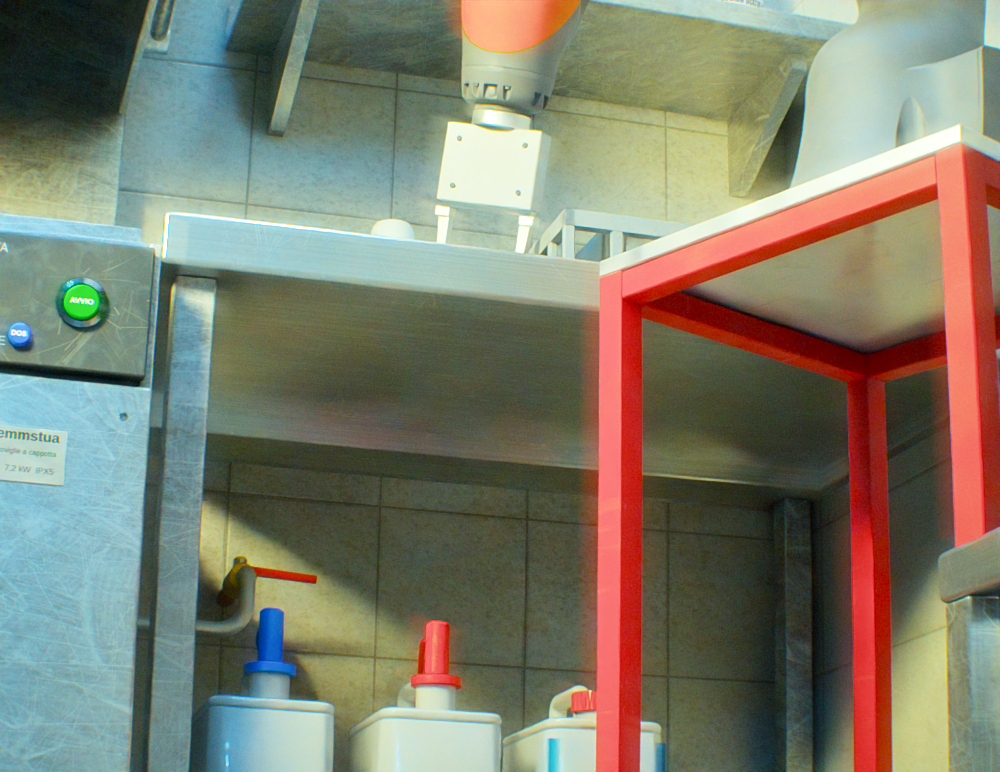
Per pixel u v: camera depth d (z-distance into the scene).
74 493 1.821
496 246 2.841
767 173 2.994
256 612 2.604
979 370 1.509
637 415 1.826
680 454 2.671
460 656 2.661
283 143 2.798
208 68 2.799
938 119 1.760
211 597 2.594
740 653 2.768
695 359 2.294
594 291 2.068
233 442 2.558
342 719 2.595
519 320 2.096
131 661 1.792
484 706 2.651
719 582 2.789
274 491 2.656
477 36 2.220
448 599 2.679
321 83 2.839
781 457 2.676
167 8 2.666
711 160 2.974
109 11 2.685
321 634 2.619
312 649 2.610
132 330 1.874
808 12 2.968
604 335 1.850
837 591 2.682
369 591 2.653
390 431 2.585
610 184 2.917
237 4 2.713
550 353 2.285
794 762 2.659
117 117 2.646
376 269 2.010
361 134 2.833
